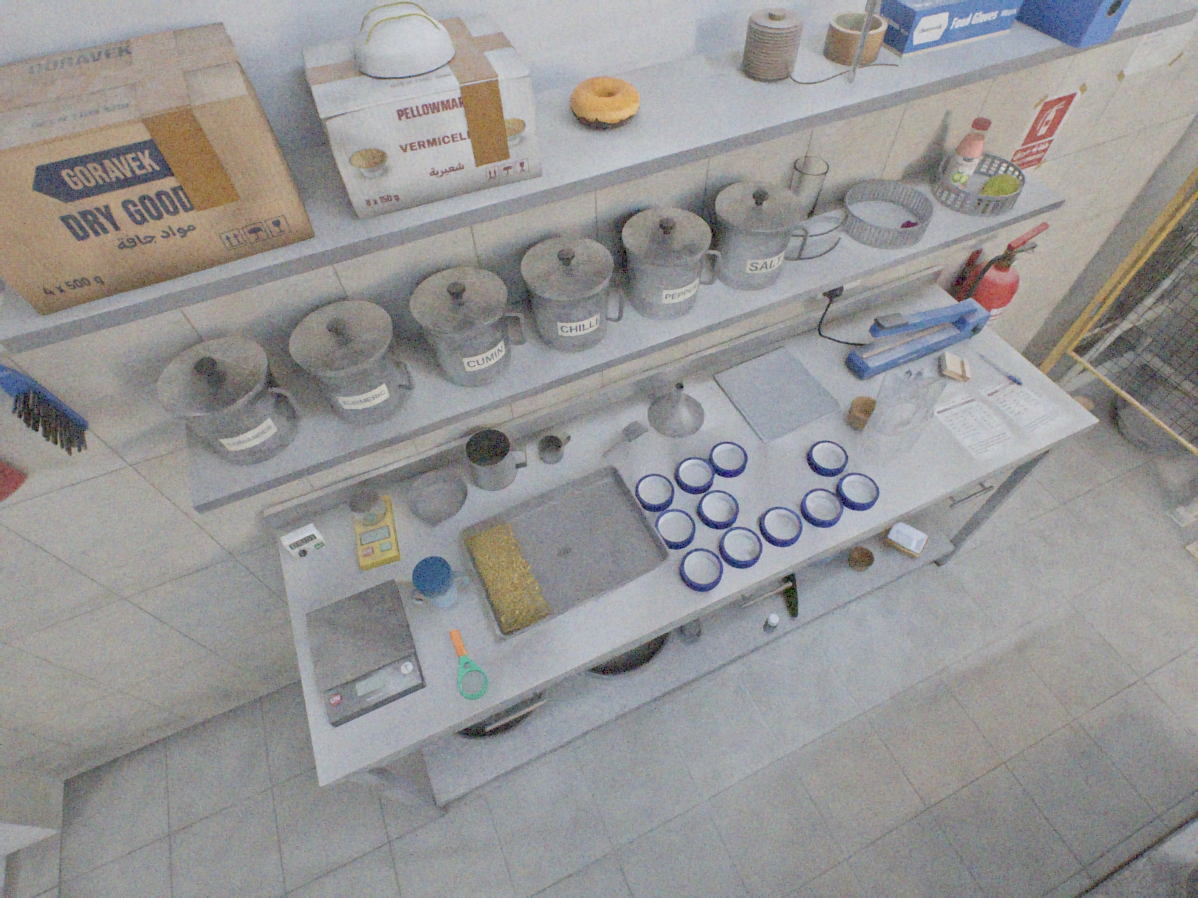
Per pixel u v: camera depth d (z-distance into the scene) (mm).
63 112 640
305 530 1404
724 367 1763
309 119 907
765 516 1453
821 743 1997
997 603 2252
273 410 1048
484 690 1252
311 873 1827
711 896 1773
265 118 741
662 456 1590
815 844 1840
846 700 2071
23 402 972
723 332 1708
